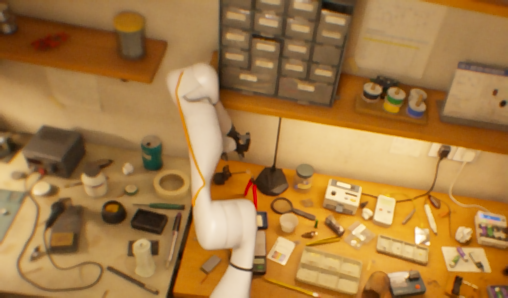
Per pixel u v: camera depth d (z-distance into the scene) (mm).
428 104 1380
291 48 1162
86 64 1228
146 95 1500
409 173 1712
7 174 1494
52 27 1299
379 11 1261
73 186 1509
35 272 1309
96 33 1316
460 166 1676
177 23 1312
